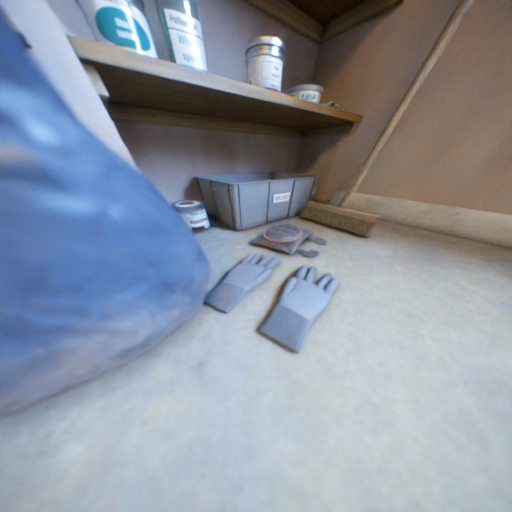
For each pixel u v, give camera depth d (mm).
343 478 143
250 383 202
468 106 452
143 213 111
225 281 350
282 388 198
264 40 345
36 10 189
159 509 130
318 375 210
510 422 173
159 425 170
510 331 264
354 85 601
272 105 432
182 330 263
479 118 448
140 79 291
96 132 274
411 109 529
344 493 136
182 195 694
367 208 767
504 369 217
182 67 287
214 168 696
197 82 310
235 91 352
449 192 558
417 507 131
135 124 482
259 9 469
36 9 189
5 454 153
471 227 550
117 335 127
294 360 225
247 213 581
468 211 542
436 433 166
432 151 541
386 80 538
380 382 204
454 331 264
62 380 139
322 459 151
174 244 146
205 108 462
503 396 192
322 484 140
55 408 181
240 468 147
